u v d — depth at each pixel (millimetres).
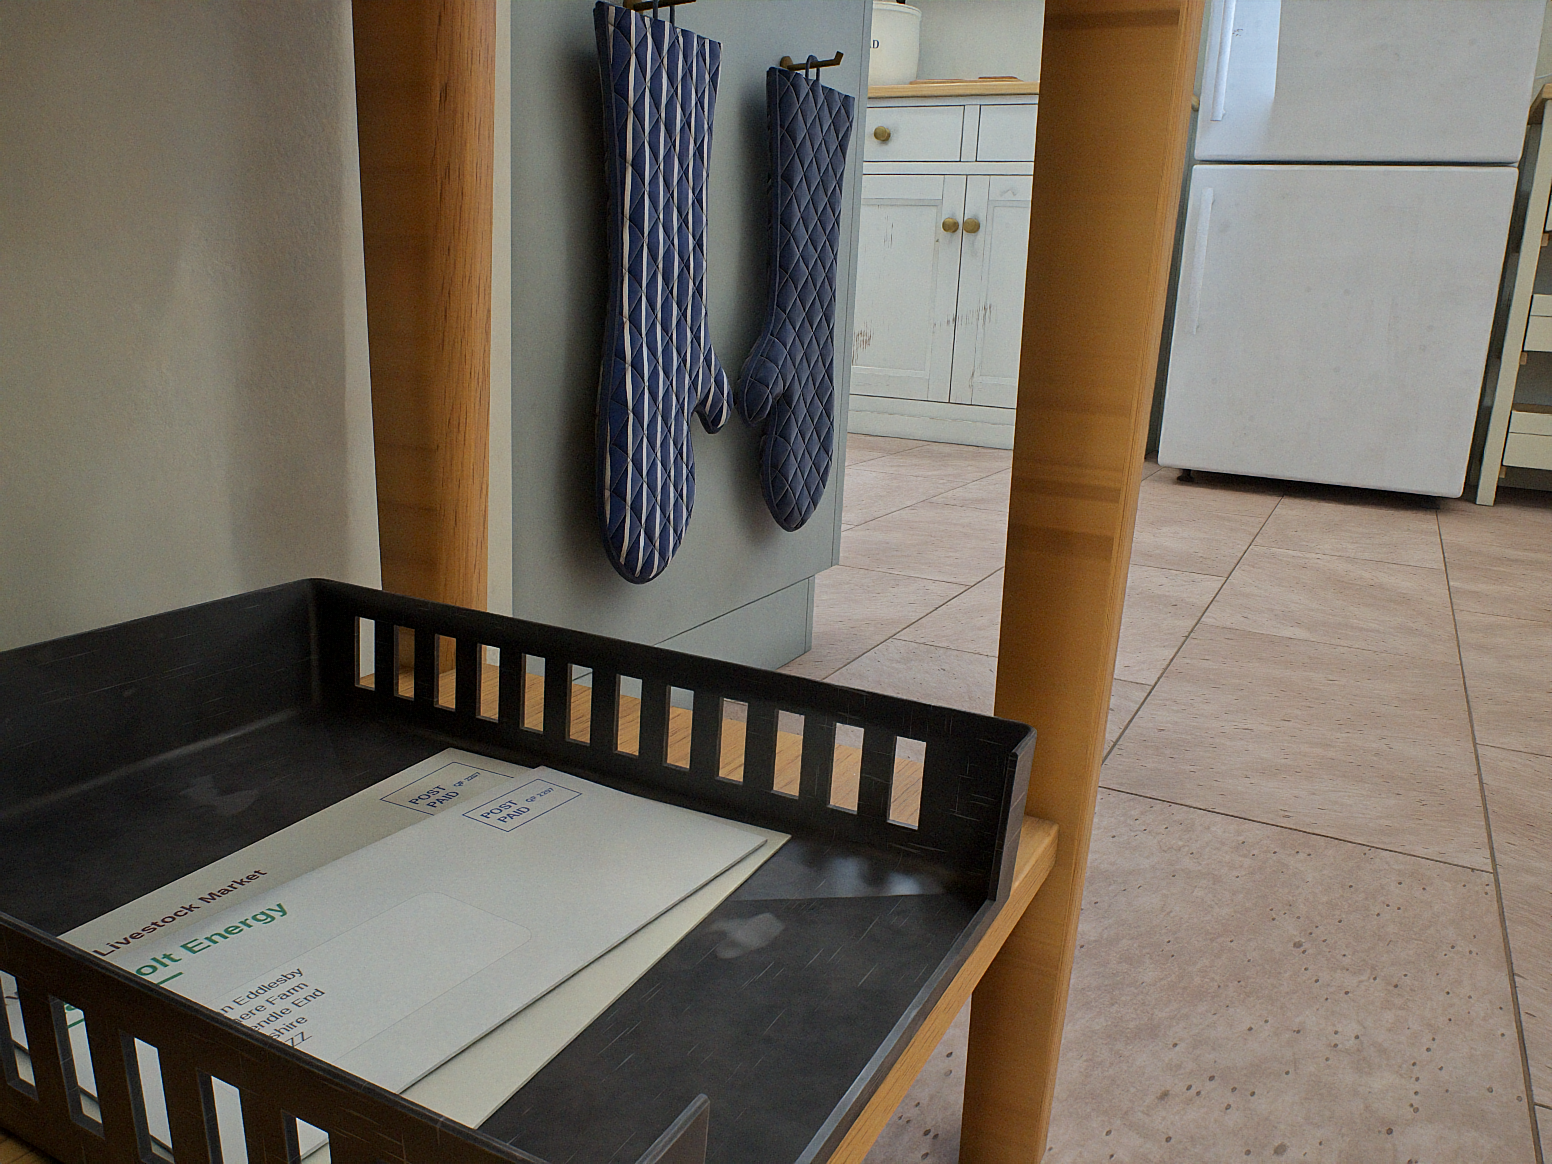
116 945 357
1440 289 2329
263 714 538
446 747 523
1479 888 835
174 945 354
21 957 258
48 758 450
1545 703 1251
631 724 572
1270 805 961
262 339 592
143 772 482
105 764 471
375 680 547
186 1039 234
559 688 499
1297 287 2445
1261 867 854
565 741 501
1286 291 2456
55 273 495
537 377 826
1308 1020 671
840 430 1297
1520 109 2212
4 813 436
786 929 388
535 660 873
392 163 573
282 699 546
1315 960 734
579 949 364
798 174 1038
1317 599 1660
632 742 550
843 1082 314
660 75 831
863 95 1222
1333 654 1395
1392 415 2410
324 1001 332
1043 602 470
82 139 496
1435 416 2375
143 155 521
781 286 1052
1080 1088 604
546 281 819
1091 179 429
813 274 1084
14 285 481
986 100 2976
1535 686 1308
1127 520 471
